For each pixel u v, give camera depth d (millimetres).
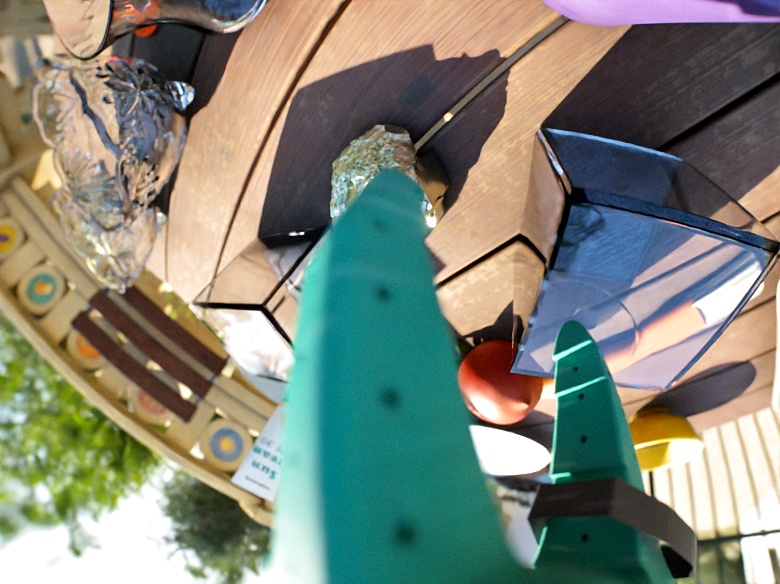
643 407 225
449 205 153
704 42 56
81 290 569
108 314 545
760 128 64
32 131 465
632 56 75
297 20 99
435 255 180
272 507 675
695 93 72
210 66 122
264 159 162
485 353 181
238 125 148
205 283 291
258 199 186
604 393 54
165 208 223
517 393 156
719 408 194
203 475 614
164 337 701
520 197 138
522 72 97
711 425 216
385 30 98
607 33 73
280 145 153
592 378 57
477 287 187
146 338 603
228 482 651
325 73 118
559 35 81
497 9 81
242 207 195
